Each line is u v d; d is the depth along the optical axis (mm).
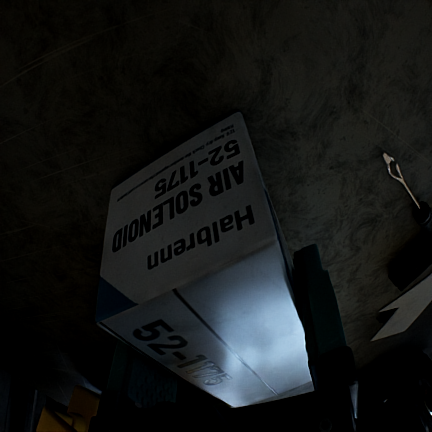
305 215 170
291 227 174
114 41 97
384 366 389
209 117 123
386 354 405
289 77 116
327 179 155
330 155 145
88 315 204
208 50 106
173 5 93
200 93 116
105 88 108
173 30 99
